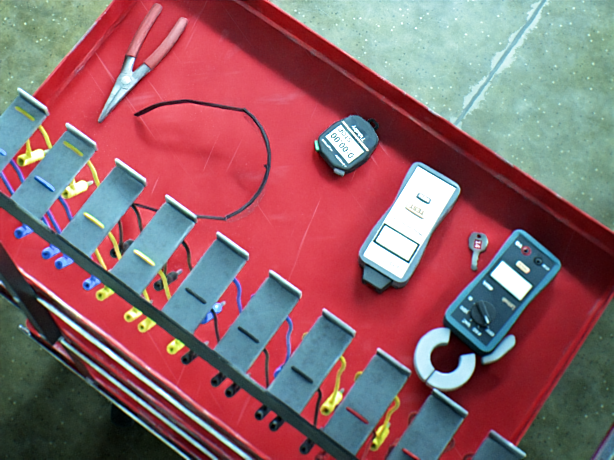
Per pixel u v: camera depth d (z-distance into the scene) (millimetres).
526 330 1764
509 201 1827
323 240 1809
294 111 1876
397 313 1773
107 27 1914
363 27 2788
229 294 1783
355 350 1756
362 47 2771
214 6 1934
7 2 2812
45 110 1336
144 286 1282
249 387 1235
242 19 1927
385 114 1874
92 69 1900
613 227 2631
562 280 1788
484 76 2747
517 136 2700
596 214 2641
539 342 1758
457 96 2732
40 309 1837
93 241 1298
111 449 2483
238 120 1871
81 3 2810
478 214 1821
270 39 1915
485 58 2761
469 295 1748
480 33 2782
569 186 2662
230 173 1843
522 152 2688
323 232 1813
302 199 1830
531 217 1819
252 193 1833
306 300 1780
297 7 2805
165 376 1744
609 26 2786
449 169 1844
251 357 1257
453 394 1735
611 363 2536
